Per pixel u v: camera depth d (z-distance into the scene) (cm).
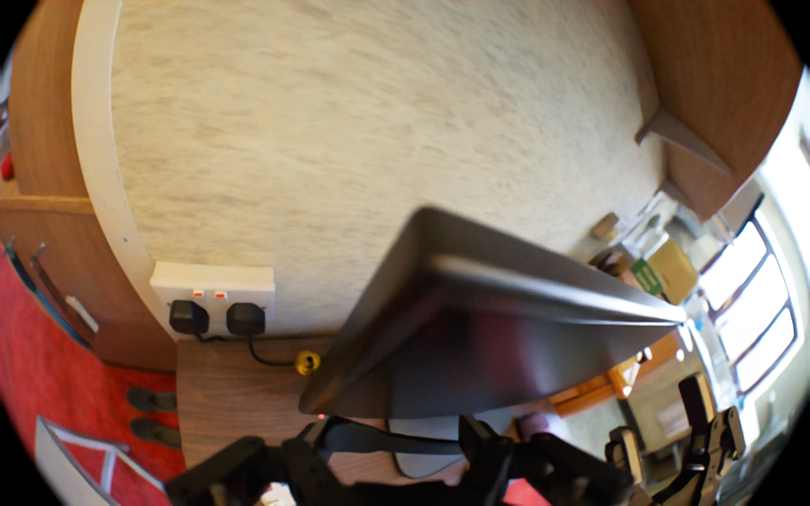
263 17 9.2
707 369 64.0
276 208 20.1
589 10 12.2
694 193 36.8
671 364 52.4
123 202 12.3
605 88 19.9
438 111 18.2
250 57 10.7
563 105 20.8
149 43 6.4
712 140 15.3
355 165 19.7
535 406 46.8
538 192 31.6
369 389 12.2
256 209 19.4
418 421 34.8
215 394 25.2
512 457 6.9
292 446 7.1
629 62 17.2
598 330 9.5
